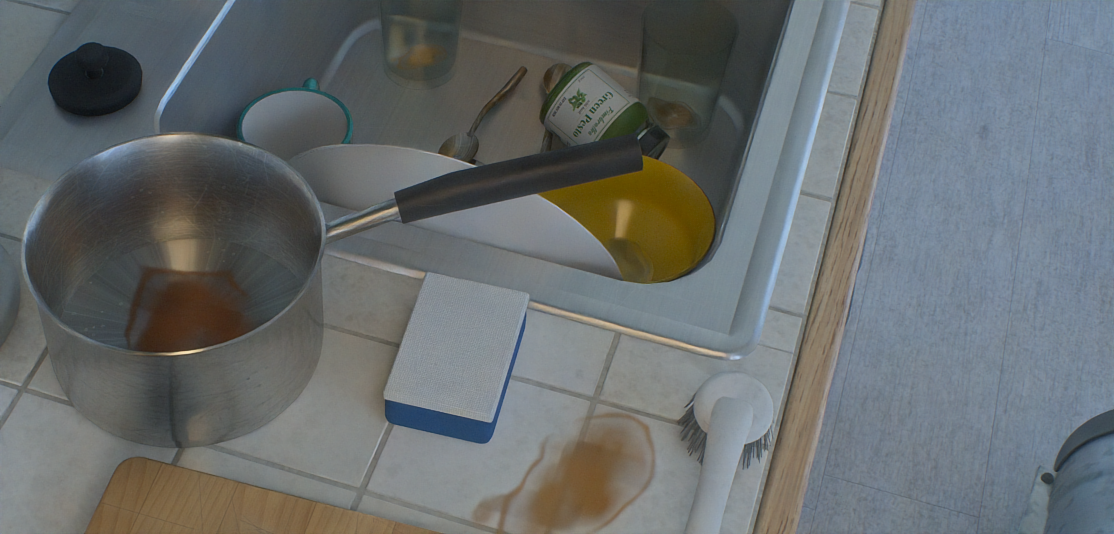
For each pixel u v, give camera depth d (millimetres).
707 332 925
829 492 1955
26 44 1079
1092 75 2452
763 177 1007
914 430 2016
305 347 871
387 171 960
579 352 920
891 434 2012
